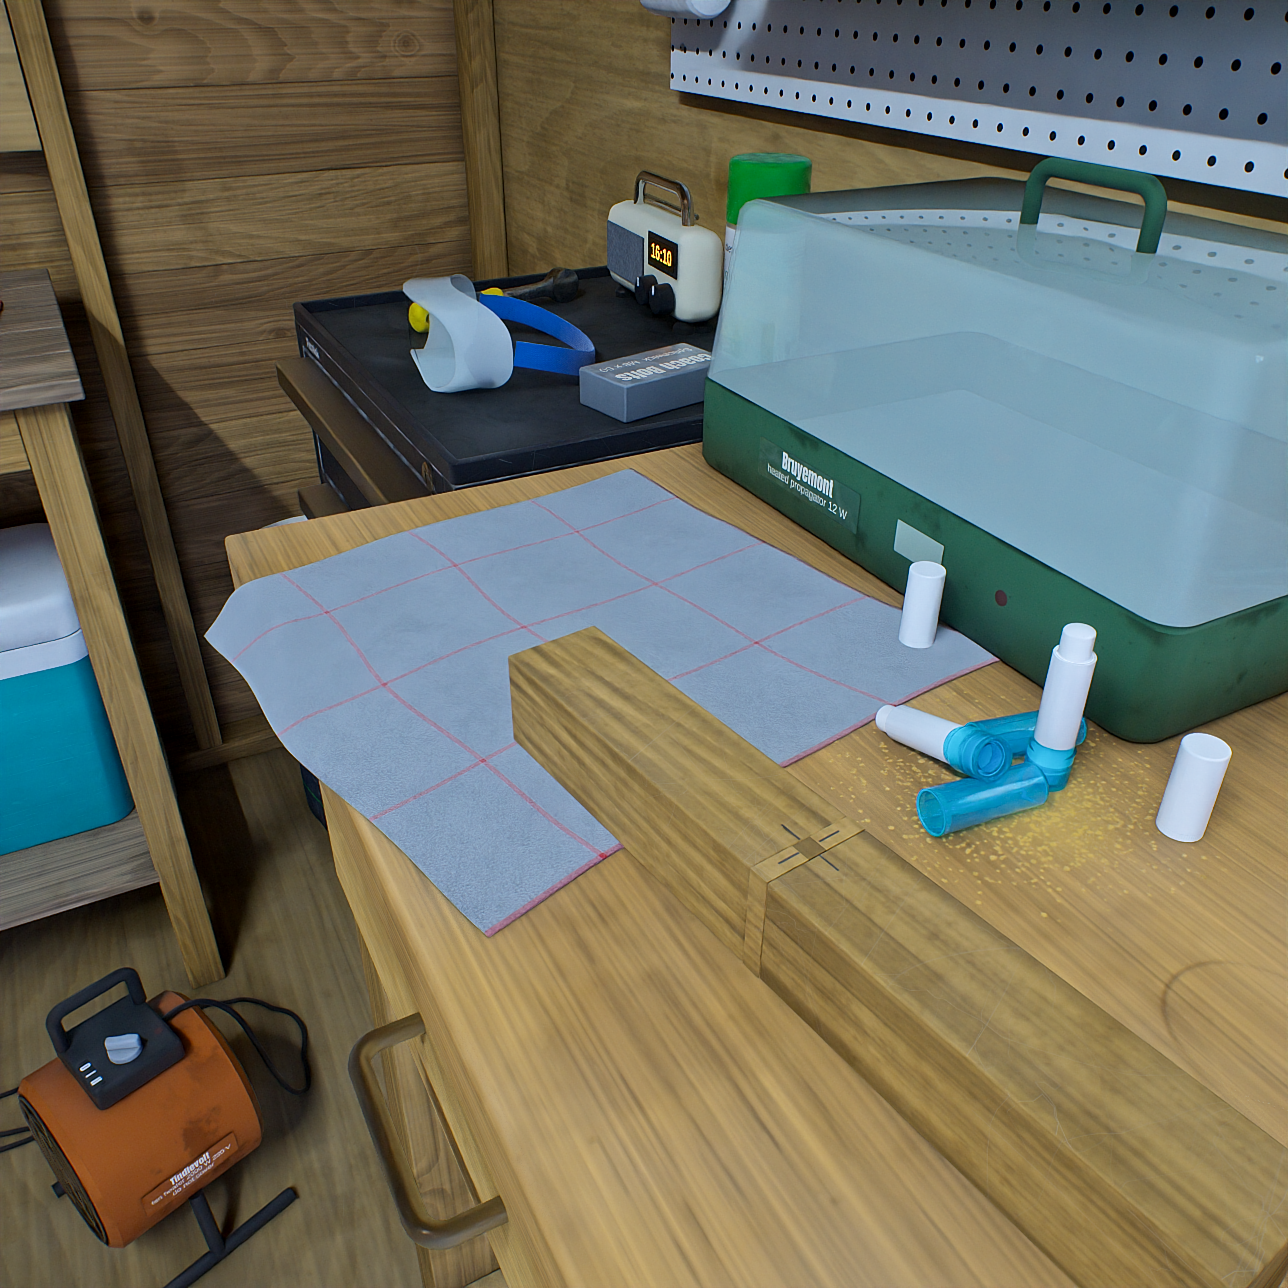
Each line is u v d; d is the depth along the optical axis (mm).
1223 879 414
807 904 341
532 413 870
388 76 1600
